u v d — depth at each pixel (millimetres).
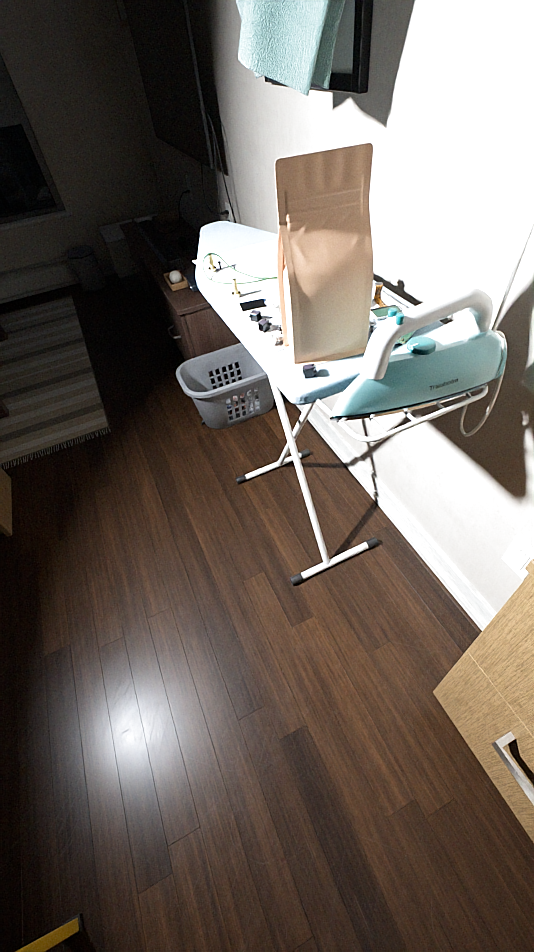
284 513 1570
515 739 725
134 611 1358
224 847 952
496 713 752
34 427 2047
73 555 1527
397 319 530
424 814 960
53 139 2640
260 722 1114
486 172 703
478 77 656
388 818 961
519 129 629
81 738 1126
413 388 598
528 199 656
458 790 983
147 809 1011
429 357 586
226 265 1000
